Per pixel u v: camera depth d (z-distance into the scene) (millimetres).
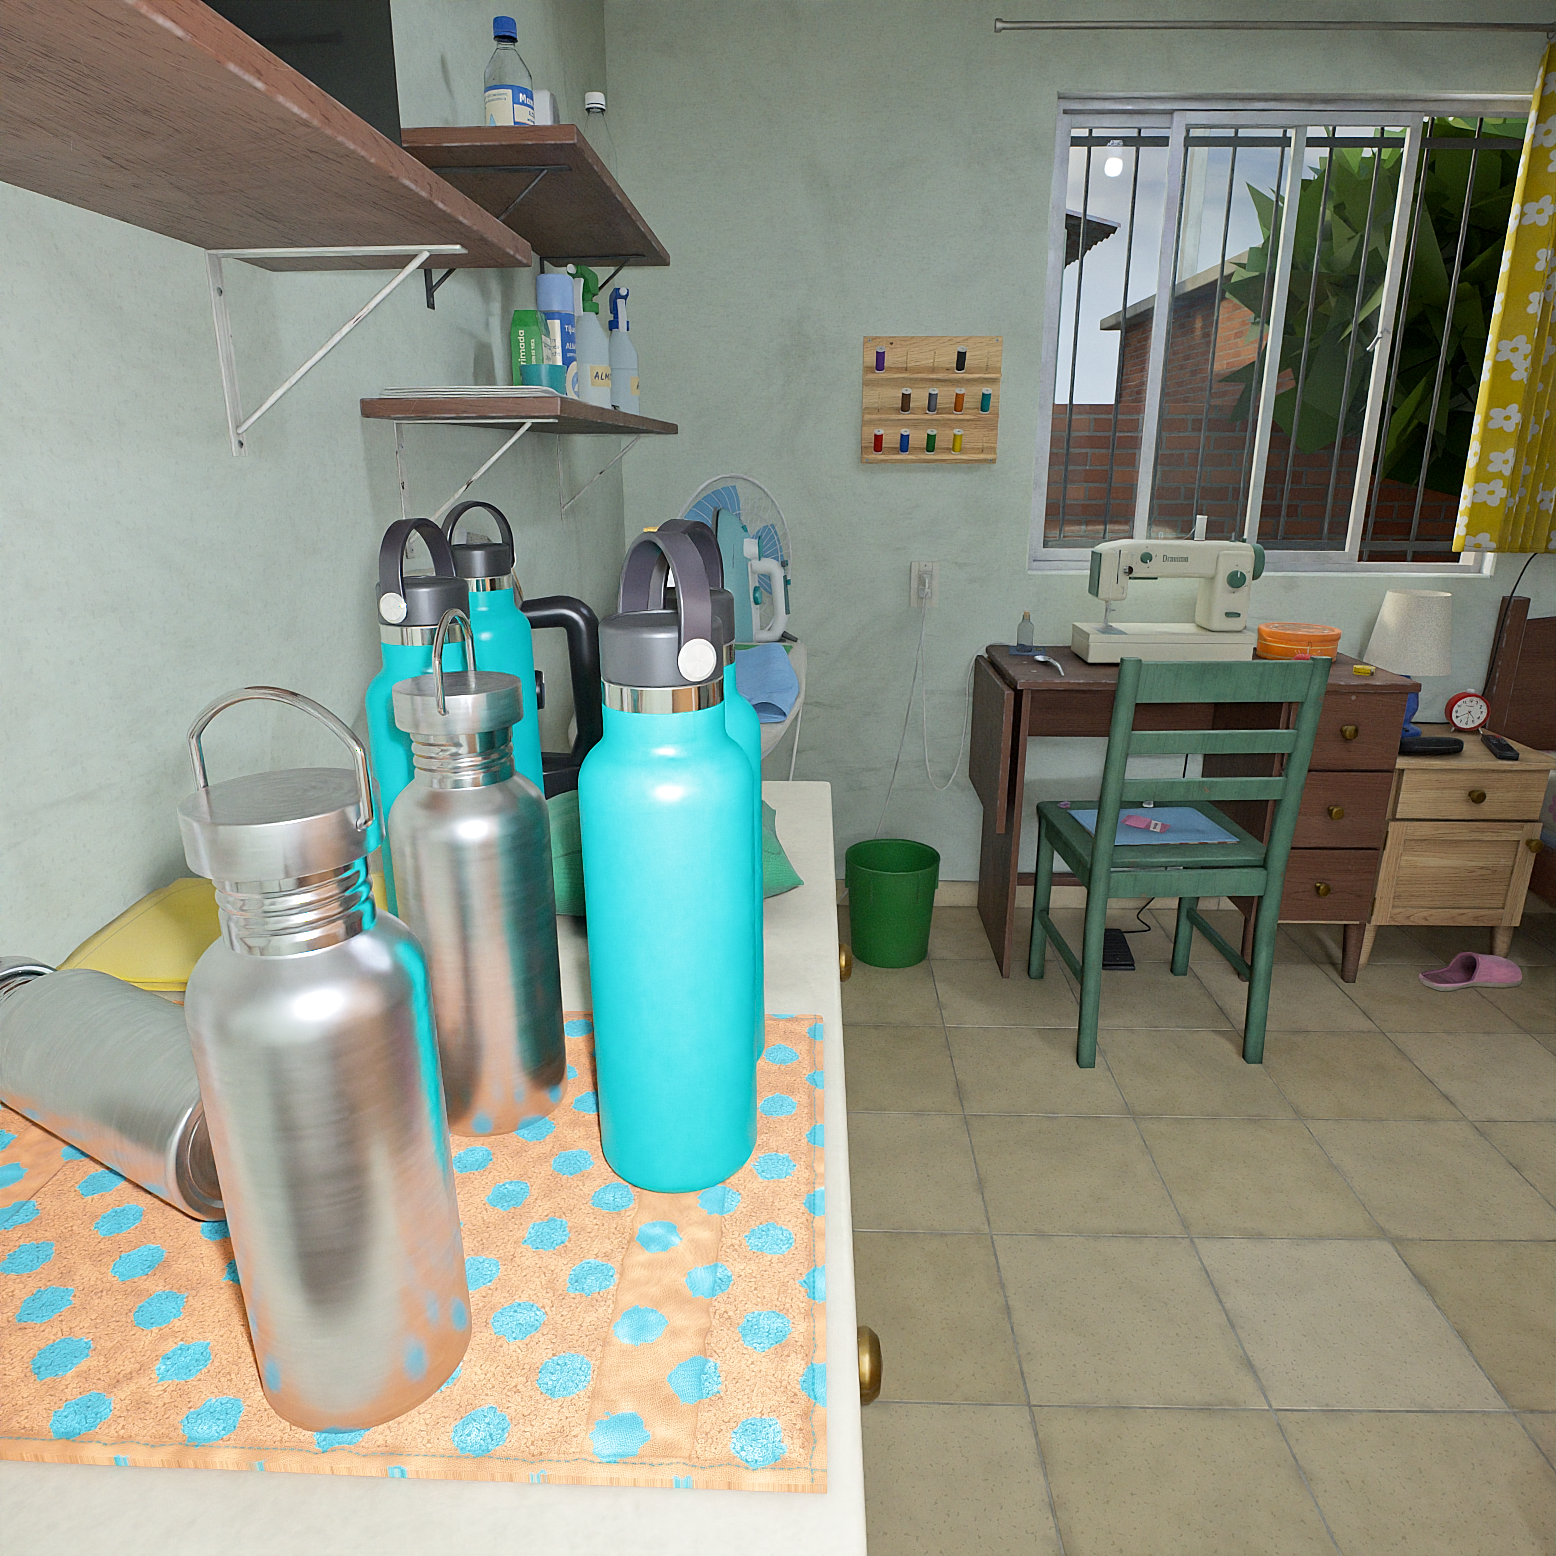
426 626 560
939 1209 1771
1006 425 2576
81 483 684
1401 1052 2231
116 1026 456
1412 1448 1328
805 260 2479
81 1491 326
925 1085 2123
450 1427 346
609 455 2474
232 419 859
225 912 307
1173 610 2697
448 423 1328
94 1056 445
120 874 729
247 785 320
